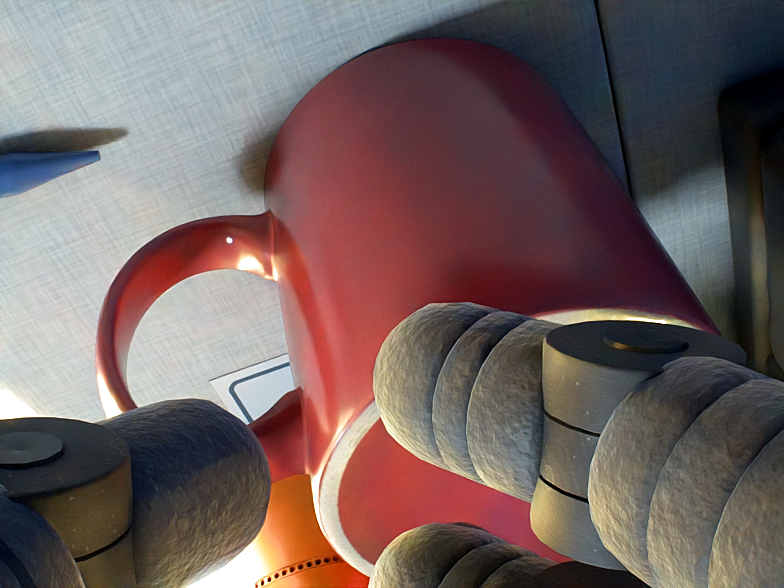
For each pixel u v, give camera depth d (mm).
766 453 70
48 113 209
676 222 267
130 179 225
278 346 269
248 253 217
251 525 115
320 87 215
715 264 281
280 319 262
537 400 97
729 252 279
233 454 114
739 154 232
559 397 93
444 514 173
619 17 221
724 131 236
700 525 72
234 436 116
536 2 215
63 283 240
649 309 146
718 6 223
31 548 83
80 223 230
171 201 231
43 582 82
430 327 111
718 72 236
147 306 212
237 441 116
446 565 115
